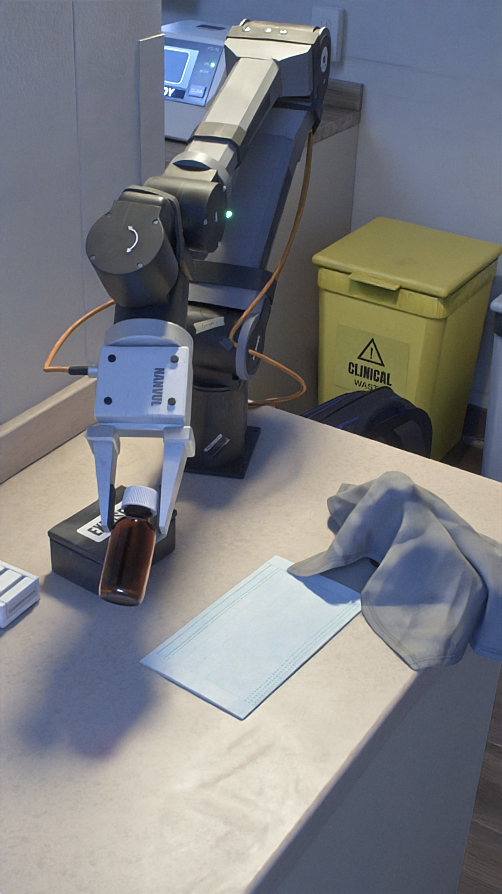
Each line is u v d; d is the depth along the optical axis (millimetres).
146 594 945
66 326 1118
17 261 1029
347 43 2630
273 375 2707
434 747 1056
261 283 1060
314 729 819
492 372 2339
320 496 1079
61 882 700
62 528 949
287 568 976
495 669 1179
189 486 1086
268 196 1090
